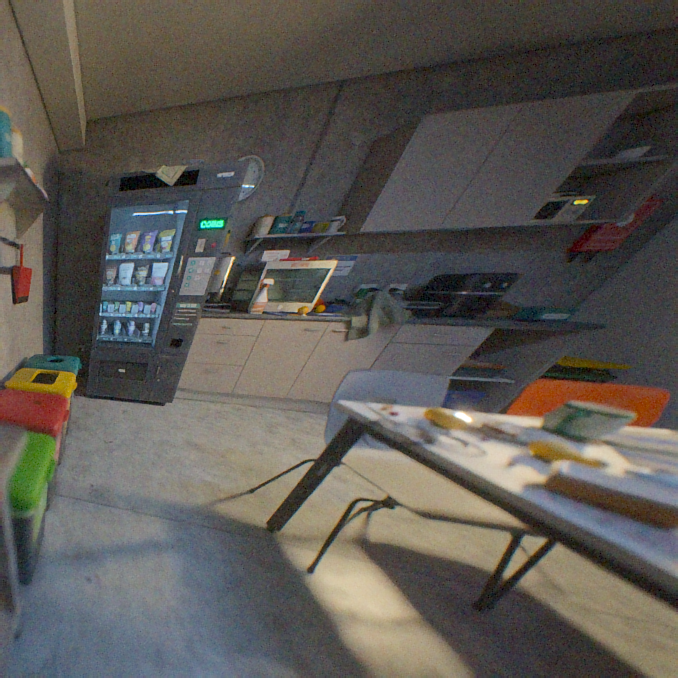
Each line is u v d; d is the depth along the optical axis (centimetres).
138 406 224.6
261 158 183.9
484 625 81.1
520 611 84.6
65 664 72.7
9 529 49.9
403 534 110.5
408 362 176.9
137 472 146.4
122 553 102.6
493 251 176.6
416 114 157.7
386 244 188.6
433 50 138.1
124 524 114.9
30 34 112.2
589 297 175.1
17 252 141.2
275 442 174.1
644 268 158.3
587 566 98.1
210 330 200.3
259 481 139.9
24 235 149.6
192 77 156.5
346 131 167.9
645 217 151.5
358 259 196.5
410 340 170.8
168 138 191.4
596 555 41.4
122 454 161.7
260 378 208.1
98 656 74.3
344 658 73.9
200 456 160.0
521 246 172.3
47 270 220.1
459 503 77.3
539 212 151.8
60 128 180.5
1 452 34.5
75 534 110.3
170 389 211.8
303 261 173.9
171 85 162.9
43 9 101.9
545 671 71.5
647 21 122.7
